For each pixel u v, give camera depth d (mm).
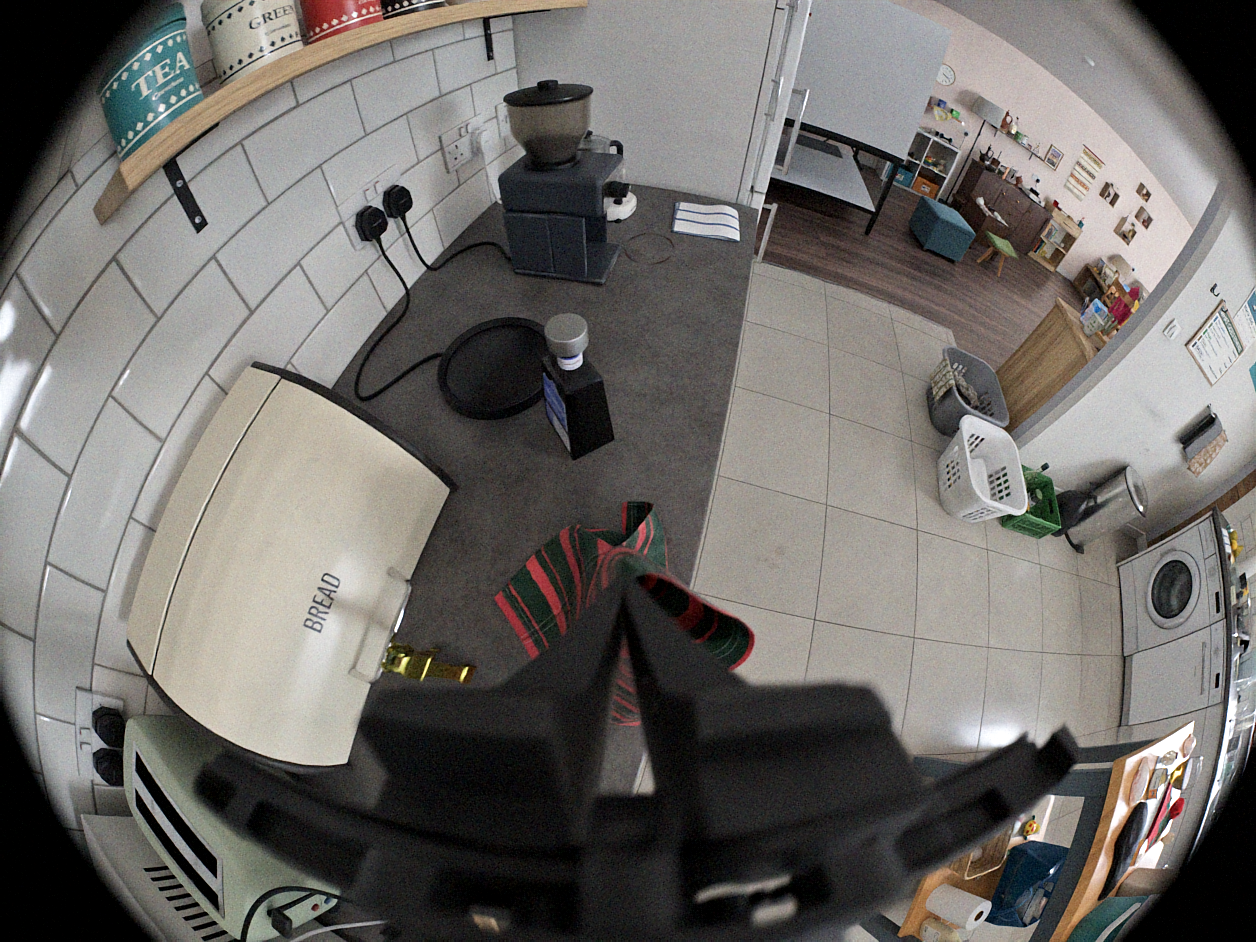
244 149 225
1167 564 880
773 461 1560
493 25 475
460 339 564
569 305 630
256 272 330
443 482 448
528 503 469
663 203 816
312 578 295
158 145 72
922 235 2520
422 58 393
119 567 189
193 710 174
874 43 1292
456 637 392
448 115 531
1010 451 1371
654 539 419
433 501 432
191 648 196
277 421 305
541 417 526
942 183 3060
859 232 2560
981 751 988
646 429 523
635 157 803
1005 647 1188
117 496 190
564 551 402
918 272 2385
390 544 373
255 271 328
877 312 2075
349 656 319
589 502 473
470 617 403
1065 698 1025
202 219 216
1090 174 1885
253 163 248
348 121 349
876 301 2128
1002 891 459
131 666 182
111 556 178
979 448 1502
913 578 1345
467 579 423
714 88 609
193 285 244
